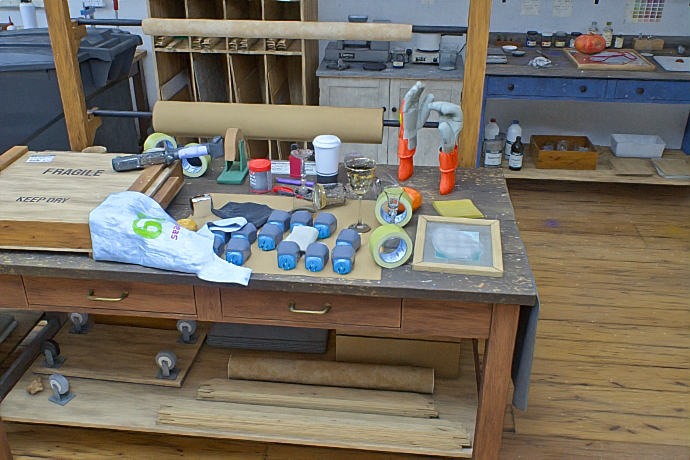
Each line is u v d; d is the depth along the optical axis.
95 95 3.004
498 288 1.765
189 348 2.576
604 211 4.209
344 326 1.892
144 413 2.296
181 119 2.663
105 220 1.832
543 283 3.458
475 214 2.139
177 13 4.452
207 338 2.619
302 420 2.189
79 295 1.942
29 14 4.435
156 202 1.976
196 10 4.131
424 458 2.410
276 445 2.465
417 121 2.359
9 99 2.865
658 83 3.815
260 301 1.884
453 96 4.085
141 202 1.933
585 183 4.598
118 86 3.211
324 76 4.115
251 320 1.917
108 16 4.646
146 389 2.404
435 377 2.464
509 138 4.327
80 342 2.608
